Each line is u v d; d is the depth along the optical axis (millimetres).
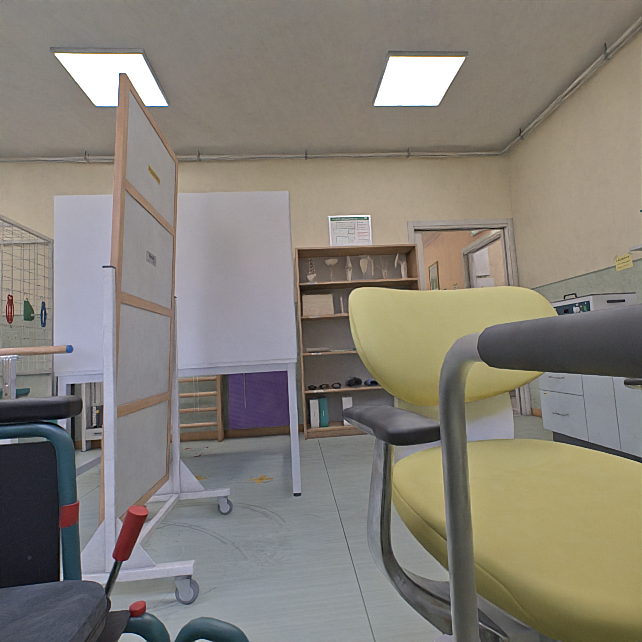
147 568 1278
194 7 2405
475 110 3633
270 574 1431
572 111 3392
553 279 3745
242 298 2253
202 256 2256
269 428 3943
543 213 3843
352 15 2527
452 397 382
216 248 2267
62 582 419
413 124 3803
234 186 4145
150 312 1724
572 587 420
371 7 2476
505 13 2579
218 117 3516
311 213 4189
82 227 2214
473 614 377
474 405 940
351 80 3134
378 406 548
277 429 3949
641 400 2189
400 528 1736
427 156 4297
